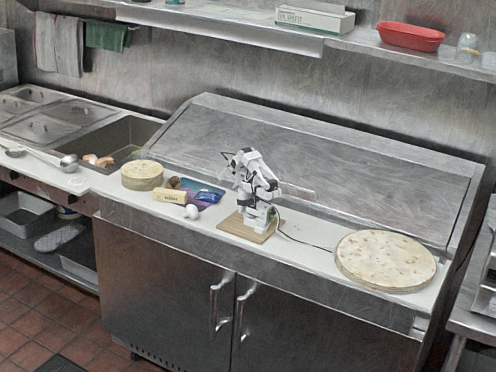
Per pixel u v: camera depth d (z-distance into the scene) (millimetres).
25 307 2705
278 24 1993
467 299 1560
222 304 1871
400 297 1530
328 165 2011
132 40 2620
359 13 2059
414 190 1887
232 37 2030
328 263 1653
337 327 1674
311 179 1972
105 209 1965
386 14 2012
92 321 2667
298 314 1727
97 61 2778
